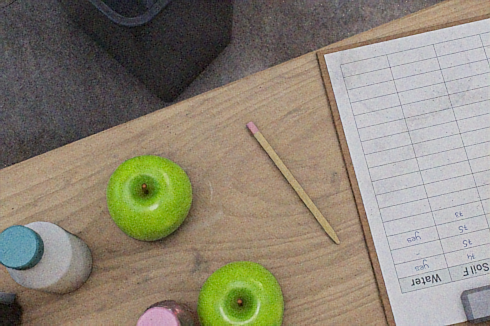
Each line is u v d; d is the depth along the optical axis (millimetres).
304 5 1681
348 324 656
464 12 725
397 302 656
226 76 1643
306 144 695
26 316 660
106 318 659
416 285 659
